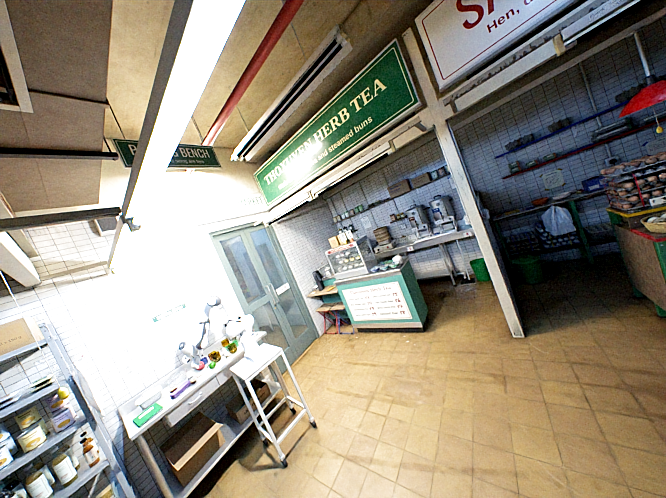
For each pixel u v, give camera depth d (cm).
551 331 188.4
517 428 132.4
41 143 114.1
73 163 136.0
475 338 216.1
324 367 271.5
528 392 149.2
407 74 184.1
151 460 146.6
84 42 81.6
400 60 184.1
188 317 226.3
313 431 188.9
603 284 216.0
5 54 74.2
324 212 460.4
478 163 304.6
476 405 154.9
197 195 268.4
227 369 196.5
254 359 177.8
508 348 189.5
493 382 165.9
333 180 213.4
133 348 190.0
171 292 221.6
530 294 246.1
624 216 160.2
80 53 84.3
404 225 388.3
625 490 95.5
